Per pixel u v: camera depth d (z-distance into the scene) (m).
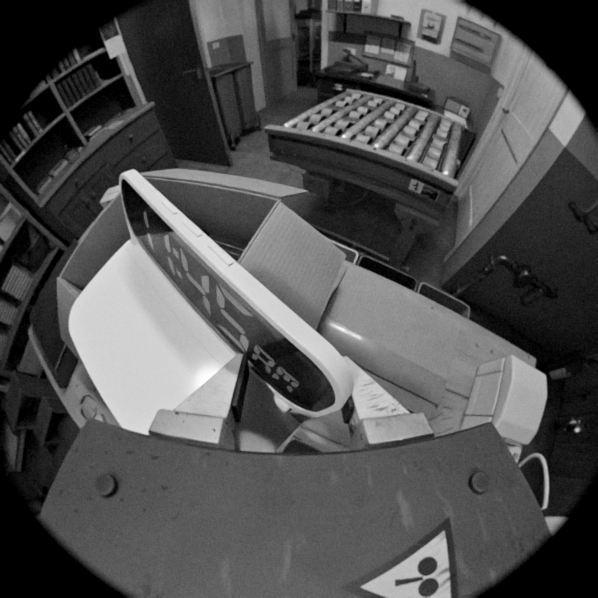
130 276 0.120
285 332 0.064
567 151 0.319
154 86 1.187
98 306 0.112
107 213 0.360
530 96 0.516
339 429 0.373
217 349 0.111
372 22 0.985
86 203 1.124
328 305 0.402
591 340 0.764
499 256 0.877
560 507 0.429
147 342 0.109
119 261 0.123
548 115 0.353
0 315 0.682
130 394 0.099
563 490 0.507
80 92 0.657
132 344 0.107
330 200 1.708
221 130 1.551
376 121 0.941
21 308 0.851
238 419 0.077
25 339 1.090
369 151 0.761
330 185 1.044
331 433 0.371
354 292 0.410
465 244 1.195
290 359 0.076
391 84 1.290
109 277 0.119
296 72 2.695
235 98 1.610
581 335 0.822
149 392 0.100
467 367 0.403
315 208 1.675
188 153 1.945
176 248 0.087
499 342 0.418
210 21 1.124
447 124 0.989
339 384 0.063
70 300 0.278
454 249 1.336
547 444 0.888
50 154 0.827
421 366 0.353
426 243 1.546
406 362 0.357
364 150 0.768
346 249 1.034
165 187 0.390
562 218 0.524
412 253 1.511
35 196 0.786
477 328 0.434
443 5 0.511
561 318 0.887
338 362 0.064
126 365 0.103
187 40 0.761
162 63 0.953
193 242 0.071
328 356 0.064
